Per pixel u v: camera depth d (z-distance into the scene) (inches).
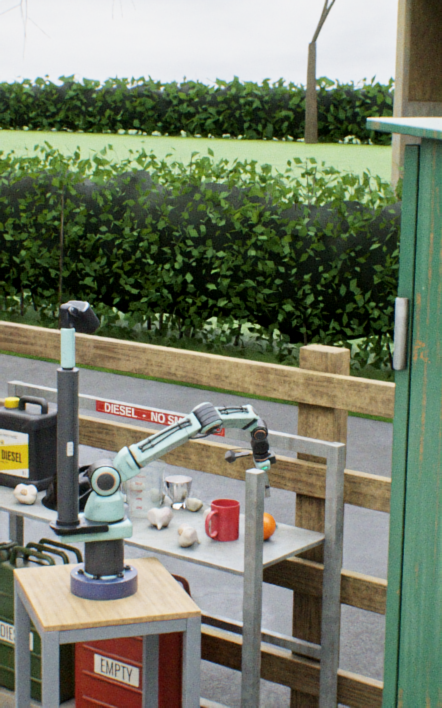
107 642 161.40
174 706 159.36
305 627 162.35
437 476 78.59
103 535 136.28
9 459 169.22
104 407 170.39
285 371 157.56
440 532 78.93
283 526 156.57
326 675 154.93
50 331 179.46
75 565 146.55
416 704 81.39
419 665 80.92
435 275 77.05
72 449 133.57
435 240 76.77
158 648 150.21
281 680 163.56
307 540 151.79
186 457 168.09
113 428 174.78
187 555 146.14
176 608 134.82
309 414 158.17
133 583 138.13
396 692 82.31
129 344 171.41
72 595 137.80
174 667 158.48
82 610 133.86
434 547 79.30
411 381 78.83
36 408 170.94
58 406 133.15
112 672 161.48
